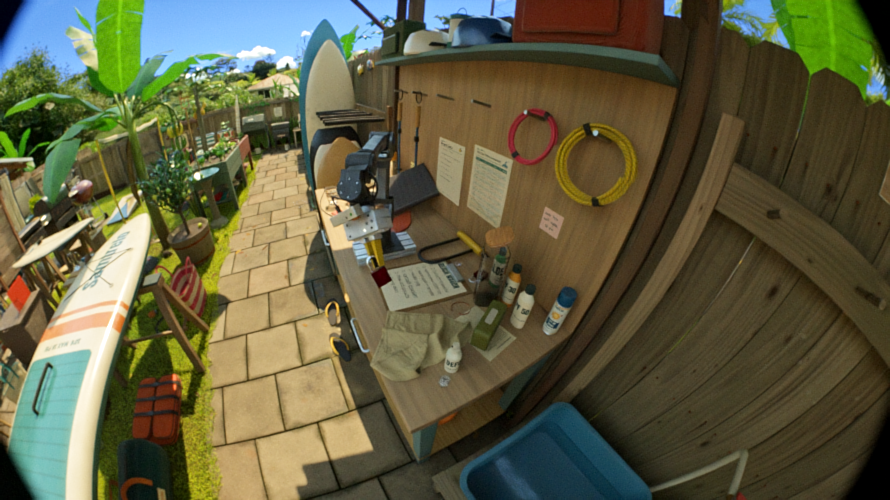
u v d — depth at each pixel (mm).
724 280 355
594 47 345
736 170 267
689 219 373
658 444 493
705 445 349
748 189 253
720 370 354
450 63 969
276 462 882
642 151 457
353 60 2387
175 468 606
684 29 281
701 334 408
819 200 137
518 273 784
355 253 983
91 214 2079
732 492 150
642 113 428
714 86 282
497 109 826
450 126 1098
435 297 871
